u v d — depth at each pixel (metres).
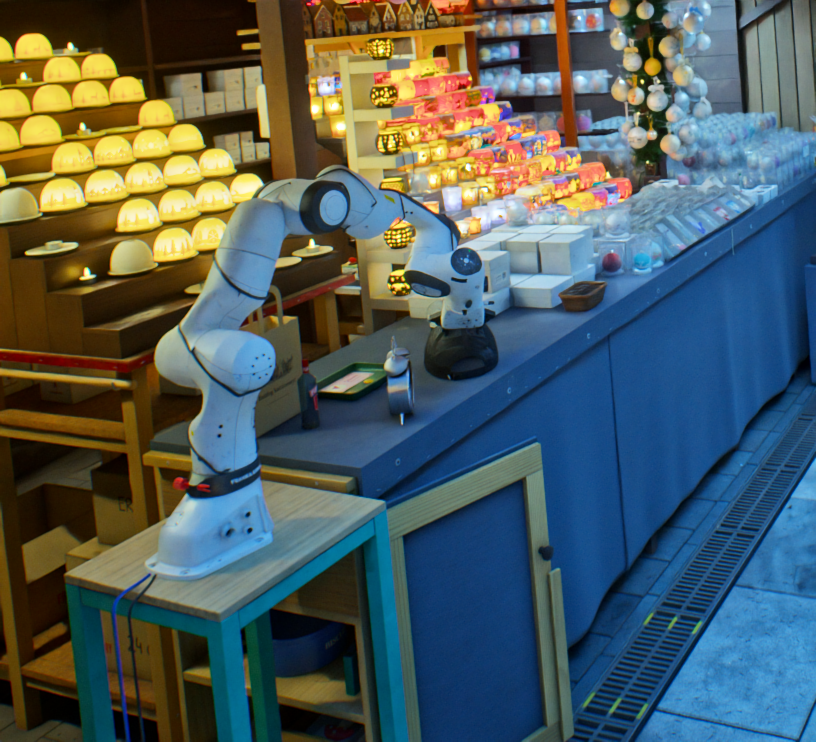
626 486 3.288
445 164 4.199
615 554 3.224
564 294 3.218
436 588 2.270
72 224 2.808
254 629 2.216
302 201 2.055
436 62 5.150
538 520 2.455
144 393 2.578
